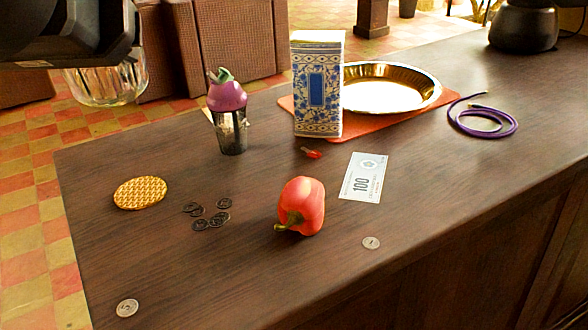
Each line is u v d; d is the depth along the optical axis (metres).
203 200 0.748
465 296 0.909
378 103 1.001
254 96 1.080
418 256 0.650
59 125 3.182
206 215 0.715
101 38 0.271
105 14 0.271
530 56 1.201
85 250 0.662
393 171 0.788
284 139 0.901
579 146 0.823
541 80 1.071
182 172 0.822
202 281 0.600
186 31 3.097
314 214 0.634
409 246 0.634
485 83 1.073
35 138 3.038
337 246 0.641
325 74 0.812
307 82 0.828
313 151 0.850
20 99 3.432
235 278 0.601
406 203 0.713
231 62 3.404
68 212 0.741
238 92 0.792
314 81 0.823
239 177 0.798
